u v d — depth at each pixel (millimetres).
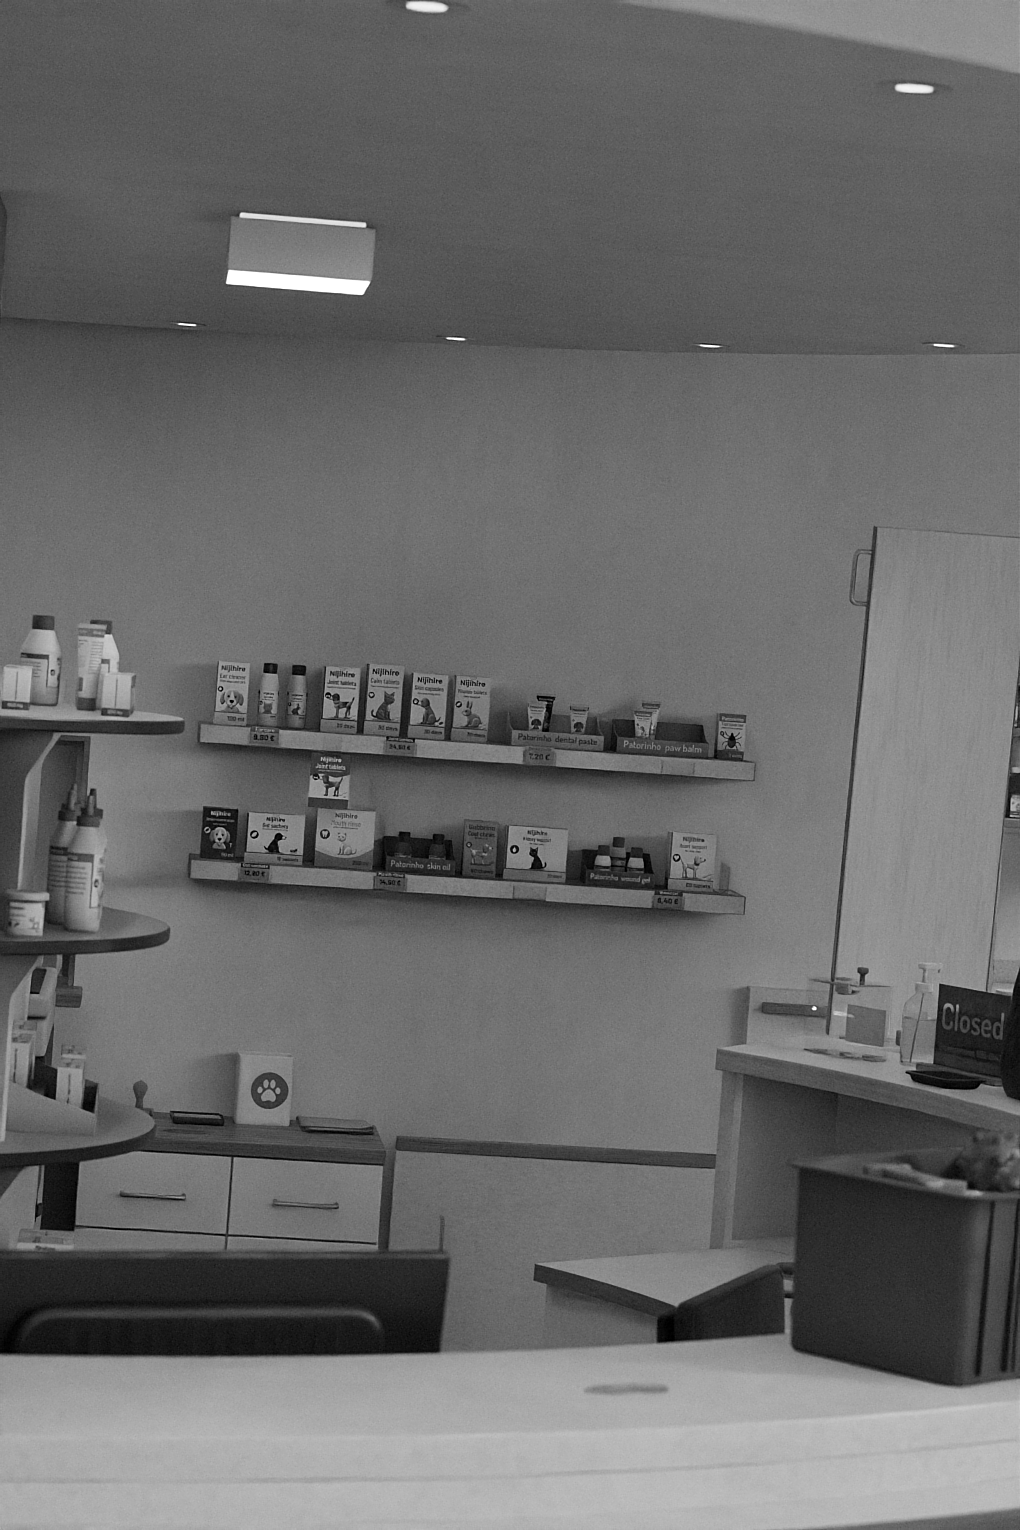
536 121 4339
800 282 5979
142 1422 3444
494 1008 8389
